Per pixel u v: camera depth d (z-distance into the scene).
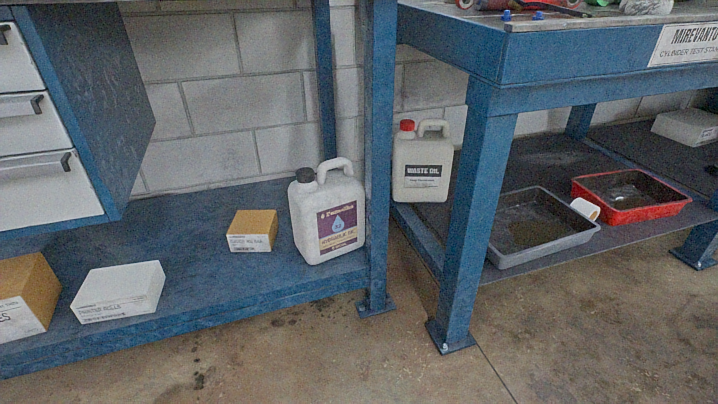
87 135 0.651
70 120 0.619
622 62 0.686
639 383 0.972
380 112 0.803
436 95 1.560
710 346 1.066
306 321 1.129
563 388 0.959
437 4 1.001
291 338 1.079
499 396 0.941
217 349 1.047
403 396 0.939
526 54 0.607
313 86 1.367
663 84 0.782
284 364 1.010
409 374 0.988
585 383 0.971
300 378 0.977
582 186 1.245
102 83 0.767
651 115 2.092
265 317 1.141
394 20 0.711
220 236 1.159
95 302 0.856
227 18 1.166
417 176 1.214
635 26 0.653
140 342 0.917
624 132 1.808
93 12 0.791
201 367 1.001
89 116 0.674
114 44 0.891
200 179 1.408
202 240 1.142
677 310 1.175
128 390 0.947
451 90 1.571
